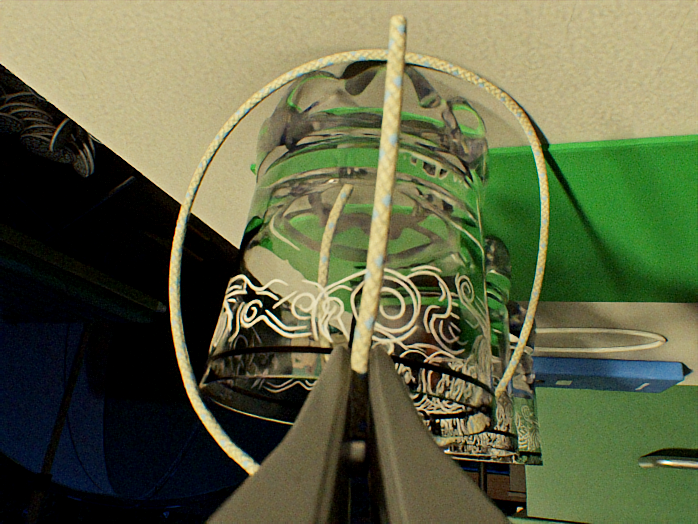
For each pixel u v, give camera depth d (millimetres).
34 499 2033
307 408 70
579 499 603
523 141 181
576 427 633
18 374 2775
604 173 190
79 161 1395
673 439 595
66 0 143
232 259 2391
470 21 137
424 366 111
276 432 3009
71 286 1415
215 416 2450
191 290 2477
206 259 2425
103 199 1714
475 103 166
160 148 208
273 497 54
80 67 168
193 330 2415
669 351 411
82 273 1434
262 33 147
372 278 79
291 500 53
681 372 431
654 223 221
